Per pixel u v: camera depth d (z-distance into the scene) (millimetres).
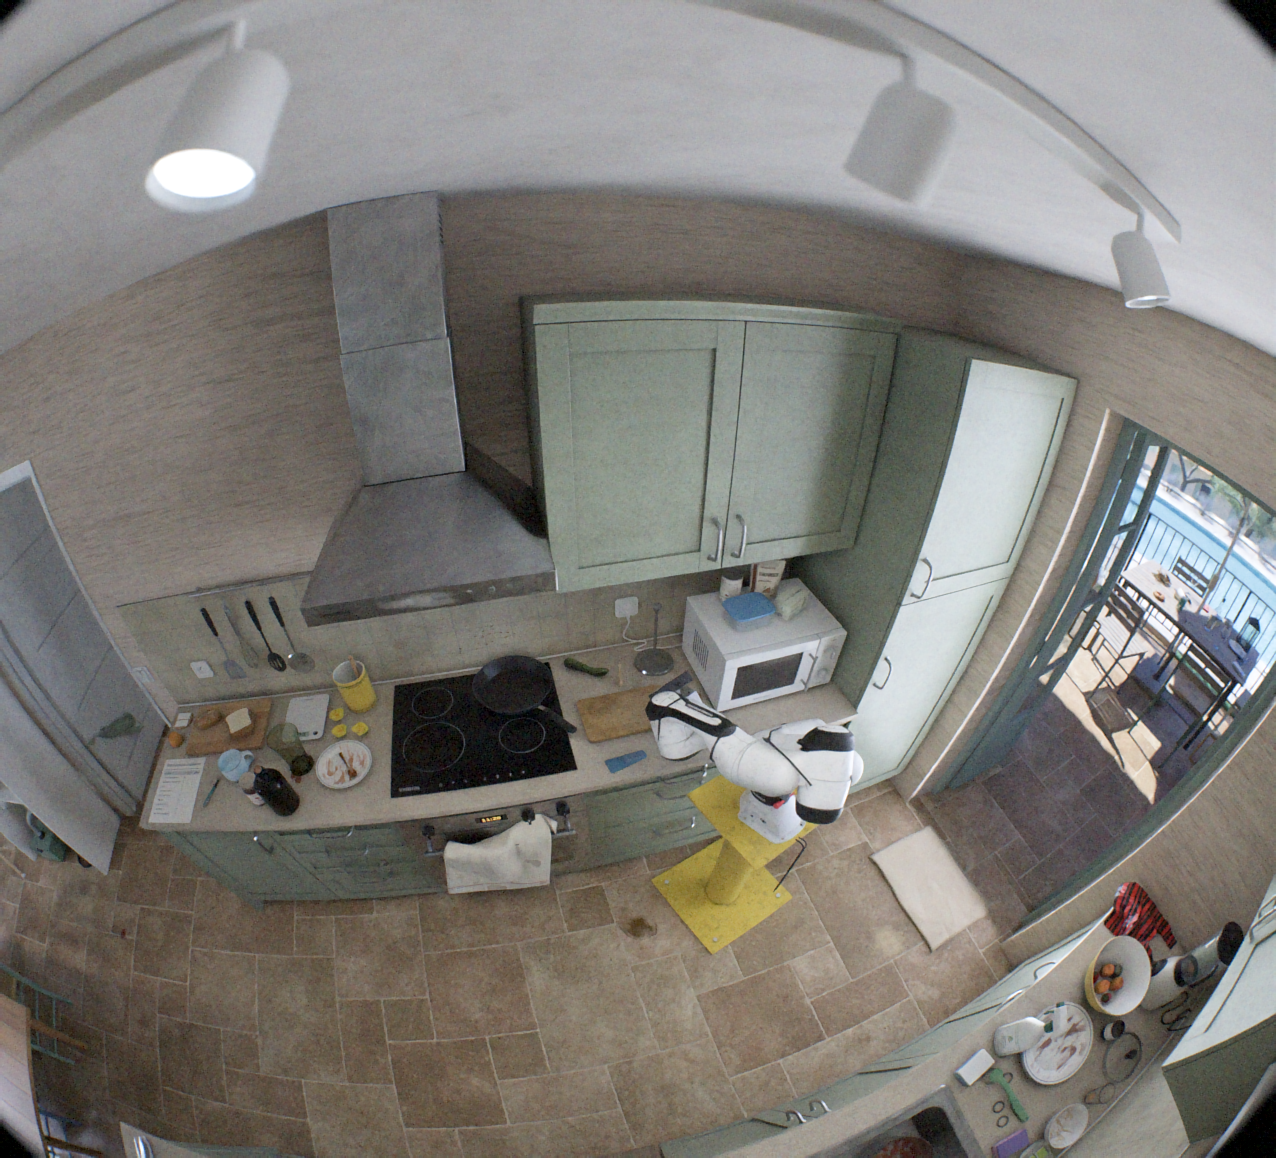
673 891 1977
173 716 1640
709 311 1065
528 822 1473
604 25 210
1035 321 1244
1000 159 340
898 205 811
